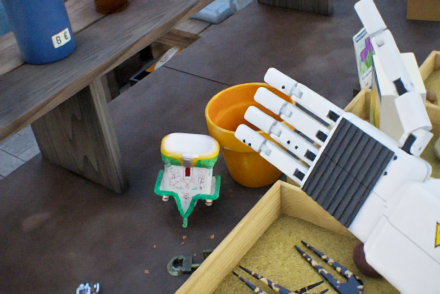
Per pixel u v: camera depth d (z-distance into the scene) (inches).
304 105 21.00
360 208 18.85
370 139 18.85
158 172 40.90
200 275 29.06
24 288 34.01
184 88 49.24
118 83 109.85
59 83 32.90
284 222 33.79
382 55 19.10
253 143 22.06
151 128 45.21
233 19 58.40
